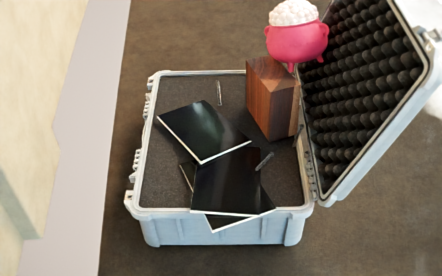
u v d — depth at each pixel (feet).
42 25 4.401
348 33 3.302
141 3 6.511
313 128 3.562
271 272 3.342
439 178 3.955
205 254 3.472
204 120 3.756
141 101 4.850
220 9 6.301
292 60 3.389
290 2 3.374
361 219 3.666
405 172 4.024
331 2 3.738
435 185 3.897
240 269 3.369
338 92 3.243
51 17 4.714
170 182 3.338
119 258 3.454
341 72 3.394
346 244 3.497
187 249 3.508
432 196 3.808
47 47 4.535
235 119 3.828
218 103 3.958
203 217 3.135
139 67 5.313
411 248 3.438
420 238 3.501
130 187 3.981
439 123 4.493
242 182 3.246
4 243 3.143
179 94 4.090
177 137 3.566
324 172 3.184
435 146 4.254
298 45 3.294
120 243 3.555
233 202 3.100
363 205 3.771
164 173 3.404
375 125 2.686
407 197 3.813
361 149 2.759
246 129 3.735
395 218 3.658
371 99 2.784
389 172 4.031
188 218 3.145
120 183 4.016
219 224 2.985
